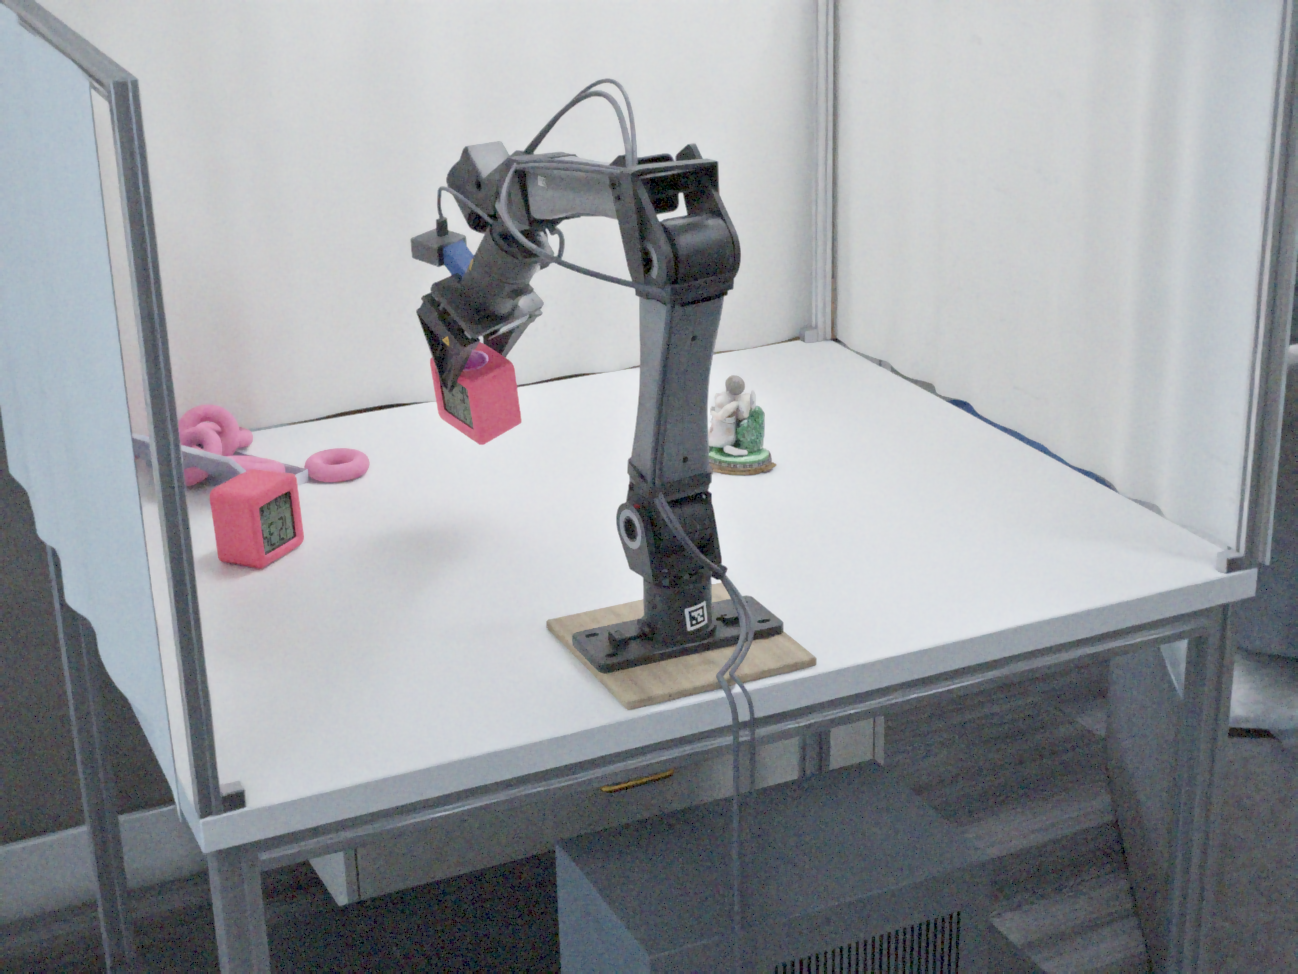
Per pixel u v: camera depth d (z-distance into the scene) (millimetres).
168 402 1526
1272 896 2610
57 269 1720
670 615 1878
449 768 1733
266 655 1929
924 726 3635
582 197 1833
